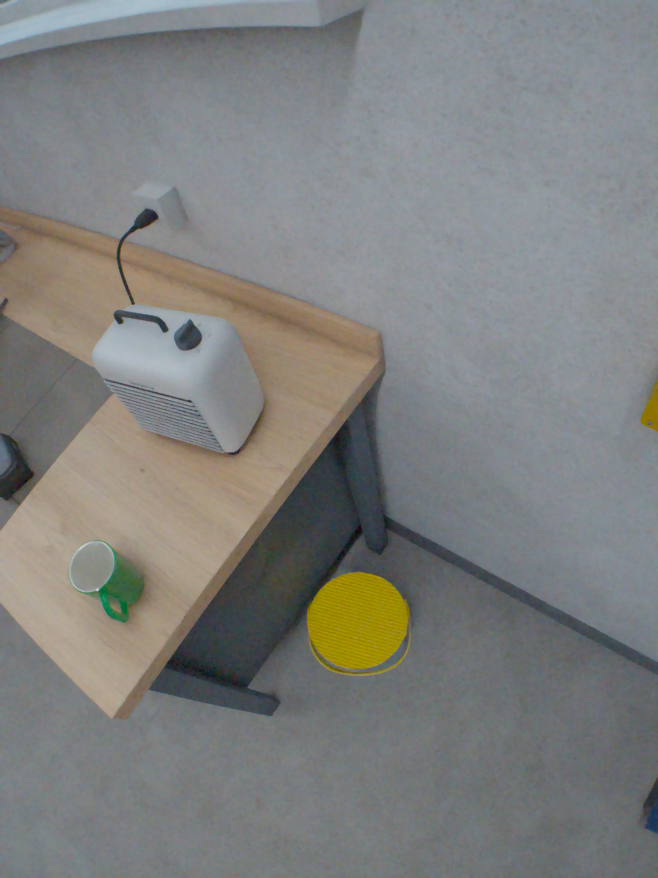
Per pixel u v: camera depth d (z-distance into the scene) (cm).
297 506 113.4
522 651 154.0
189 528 82.3
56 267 120.2
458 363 84.7
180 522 82.9
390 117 52.4
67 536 83.8
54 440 93.5
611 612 129.3
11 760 149.4
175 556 80.3
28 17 68.2
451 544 155.4
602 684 146.6
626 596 117.1
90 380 99.3
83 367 101.3
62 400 97.9
